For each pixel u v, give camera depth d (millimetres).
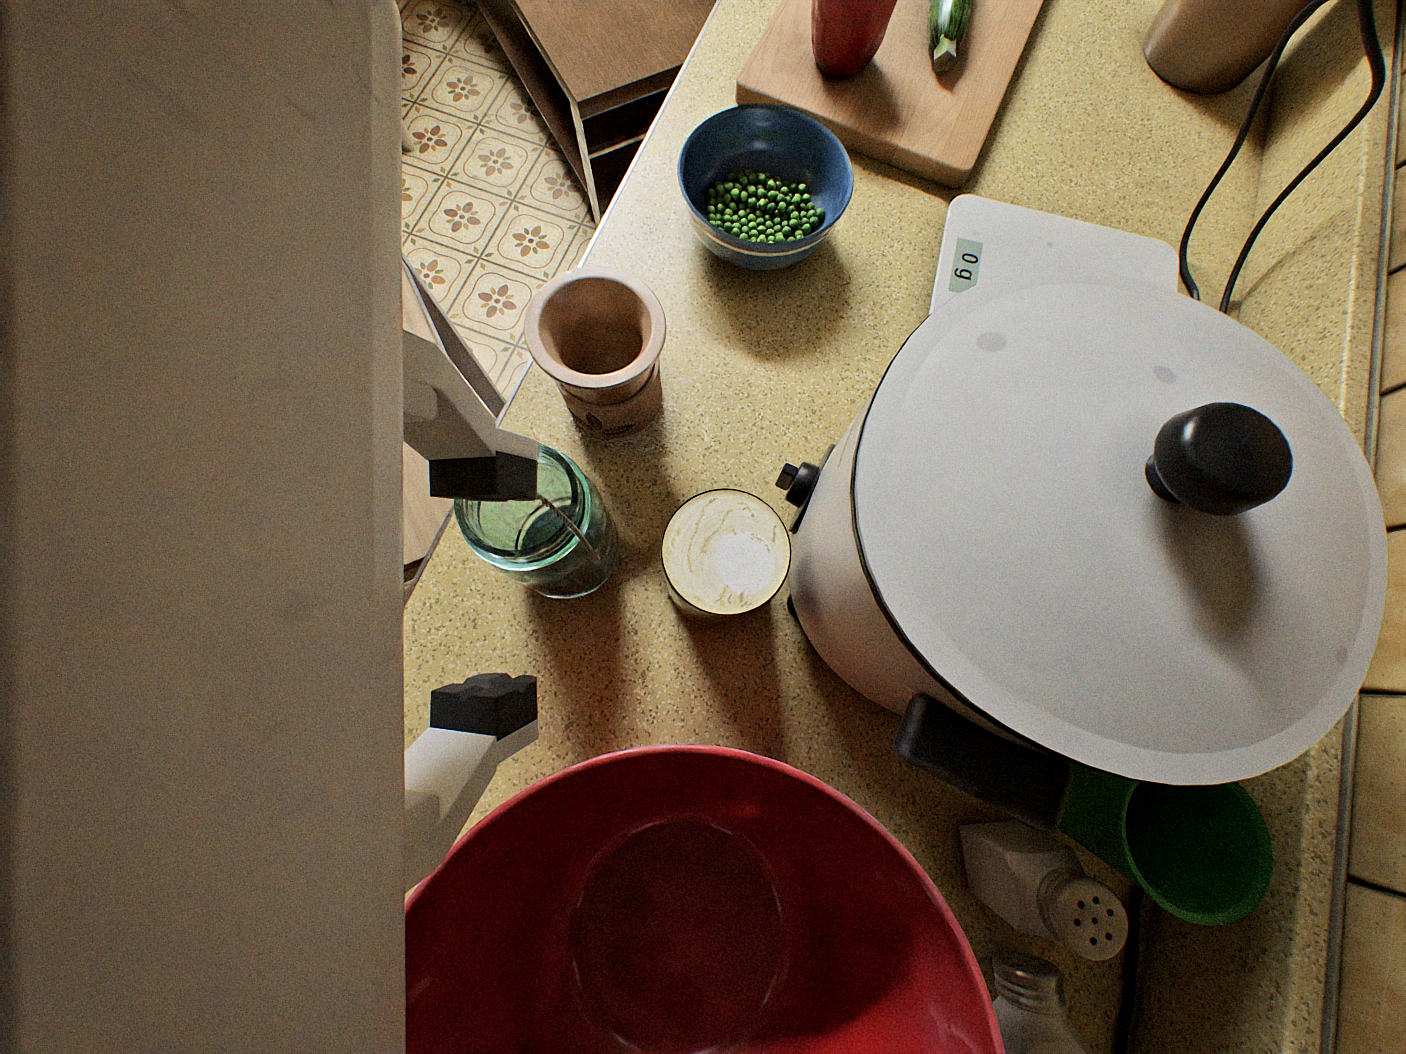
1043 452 214
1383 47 453
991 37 533
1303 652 209
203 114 53
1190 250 506
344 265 67
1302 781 311
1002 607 209
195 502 52
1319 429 236
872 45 484
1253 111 410
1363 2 334
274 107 59
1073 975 358
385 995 73
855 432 261
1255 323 466
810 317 473
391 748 74
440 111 1656
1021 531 209
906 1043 270
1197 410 188
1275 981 289
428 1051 257
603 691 391
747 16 558
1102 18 576
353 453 68
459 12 1757
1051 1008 318
